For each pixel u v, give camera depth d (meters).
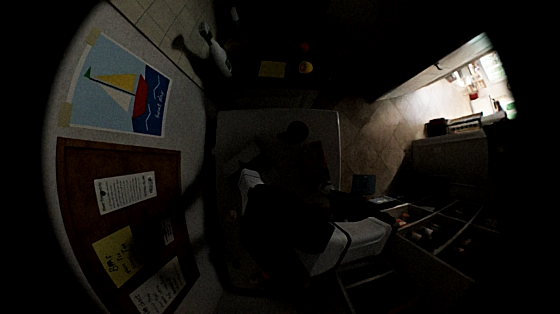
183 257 0.308
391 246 0.559
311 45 0.510
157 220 0.246
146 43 0.158
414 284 0.272
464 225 0.291
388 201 1.148
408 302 0.190
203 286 0.361
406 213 0.936
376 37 0.849
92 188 0.085
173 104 0.332
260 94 0.629
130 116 0.179
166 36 0.206
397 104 1.430
